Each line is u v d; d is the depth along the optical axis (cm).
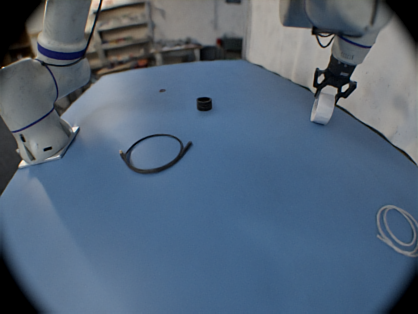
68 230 25.5
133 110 62.9
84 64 47.8
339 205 29.3
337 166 37.7
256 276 21.3
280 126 51.8
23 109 30.8
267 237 25.7
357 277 19.0
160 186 34.1
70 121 59.6
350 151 42.2
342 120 56.5
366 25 14.5
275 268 21.9
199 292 19.8
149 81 94.3
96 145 45.6
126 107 65.7
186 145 43.2
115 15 282.4
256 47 122.3
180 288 20.2
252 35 121.1
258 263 22.7
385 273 18.3
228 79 91.9
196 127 51.5
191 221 28.2
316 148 43.2
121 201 31.1
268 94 73.7
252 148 43.3
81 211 28.8
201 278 21.3
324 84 44.0
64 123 45.4
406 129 39.7
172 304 18.5
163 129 51.1
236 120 54.6
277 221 27.8
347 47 29.9
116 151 43.2
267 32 102.9
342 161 39.1
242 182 34.7
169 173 36.9
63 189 32.8
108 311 16.8
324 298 17.8
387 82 42.9
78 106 72.0
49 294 16.6
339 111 62.7
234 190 33.2
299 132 49.3
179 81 90.7
